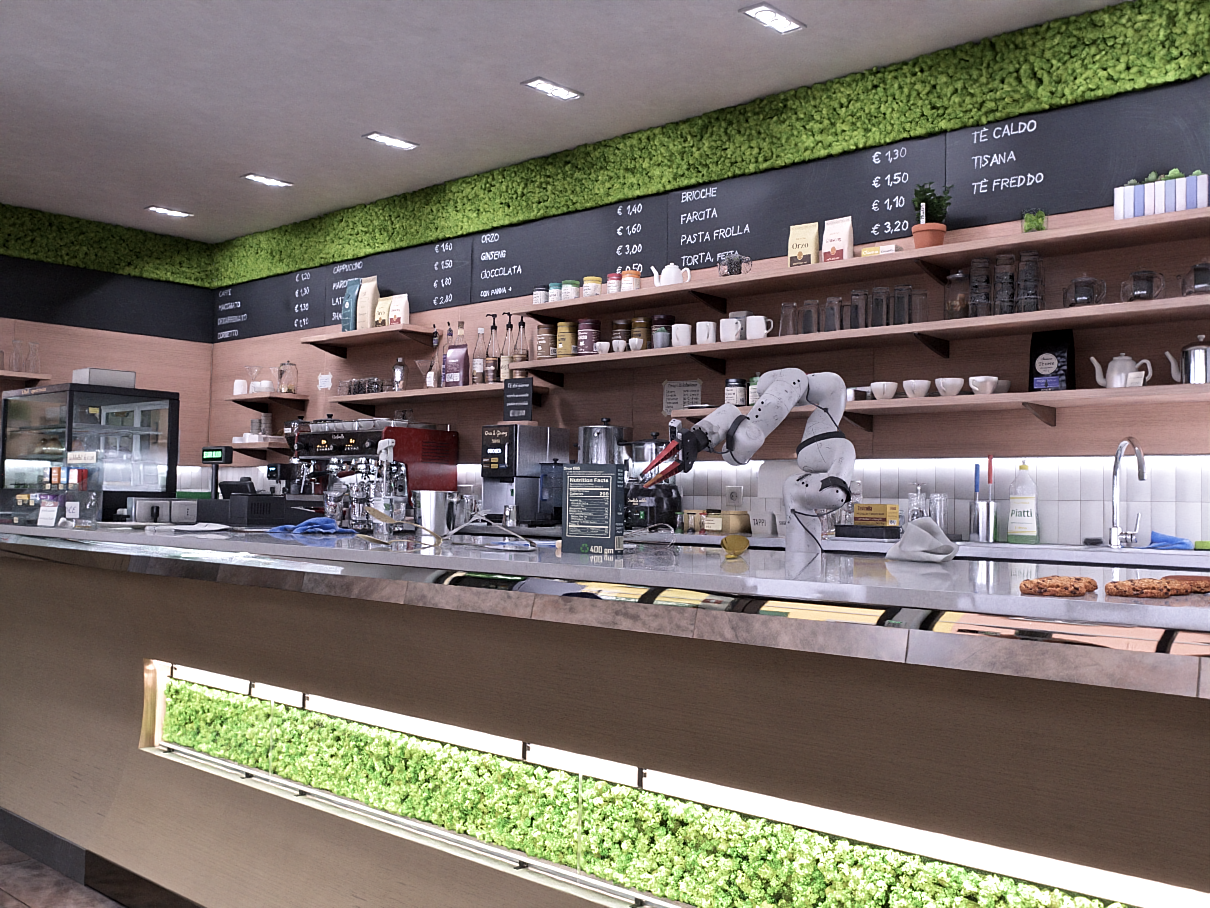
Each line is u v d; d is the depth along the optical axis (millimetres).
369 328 6227
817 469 3167
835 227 4483
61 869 3405
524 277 5813
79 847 3334
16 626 4012
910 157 4400
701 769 2001
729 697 1926
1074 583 1498
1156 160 3798
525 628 2215
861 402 4194
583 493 2486
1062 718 1540
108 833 3299
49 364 7092
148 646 3355
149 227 7434
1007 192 4136
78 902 3168
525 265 5812
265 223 7261
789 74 4585
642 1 3948
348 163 5925
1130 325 3835
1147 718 1462
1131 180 3687
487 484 5323
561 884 2244
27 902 3160
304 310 7133
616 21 4116
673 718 2025
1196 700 1410
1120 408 3845
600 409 5430
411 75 4680
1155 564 3179
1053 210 4021
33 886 3289
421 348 6351
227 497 4063
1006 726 1600
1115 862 1536
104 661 3561
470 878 2372
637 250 5311
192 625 3151
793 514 3133
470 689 2392
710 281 4683
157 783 3251
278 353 7319
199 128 5410
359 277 6761
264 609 2865
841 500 3087
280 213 6998
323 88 4849
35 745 3800
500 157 5769
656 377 5207
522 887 2274
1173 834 1481
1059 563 3375
